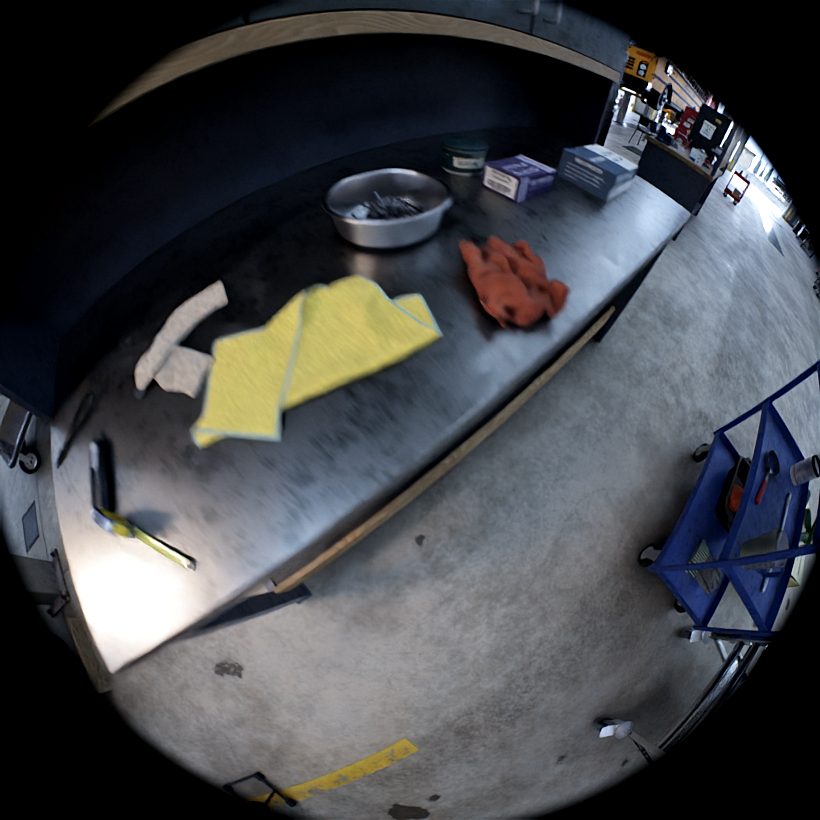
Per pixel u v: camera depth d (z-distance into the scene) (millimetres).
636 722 636
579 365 1410
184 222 526
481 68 596
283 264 459
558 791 507
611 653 832
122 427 331
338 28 210
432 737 716
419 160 655
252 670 812
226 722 668
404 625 938
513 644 894
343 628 926
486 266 395
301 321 399
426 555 1054
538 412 1300
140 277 482
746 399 1351
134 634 209
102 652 182
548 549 1052
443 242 480
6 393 212
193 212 525
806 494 531
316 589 987
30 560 642
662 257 1944
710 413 1302
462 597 984
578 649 860
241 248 489
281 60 346
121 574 242
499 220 520
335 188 456
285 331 390
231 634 872
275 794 498
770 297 2027
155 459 314
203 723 640
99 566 240
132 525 261
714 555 803
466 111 739
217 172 491
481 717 754
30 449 991
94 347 401
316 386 348
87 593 217
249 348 382
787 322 1862
